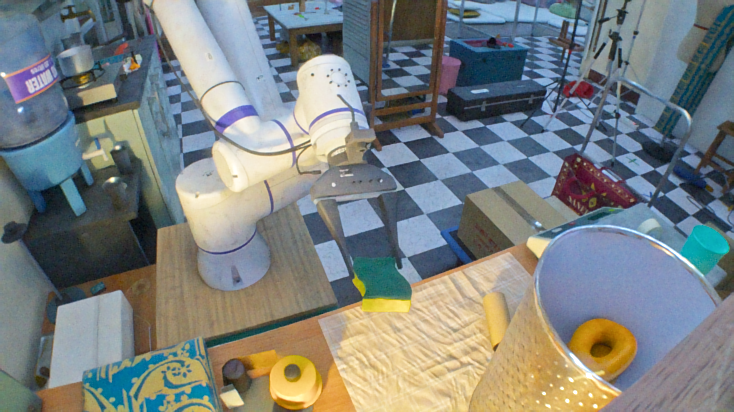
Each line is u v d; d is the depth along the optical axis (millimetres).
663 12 2898
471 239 1685
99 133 1301
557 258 432
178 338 820
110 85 1251
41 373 816
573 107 3332
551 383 319
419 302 715
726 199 2268
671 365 186
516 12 3882
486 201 1607
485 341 647
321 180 586
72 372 812
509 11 6484
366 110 633
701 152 2766
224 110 666
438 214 2120
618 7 3333
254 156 654
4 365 792
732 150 2477
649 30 3099
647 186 2367
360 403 563
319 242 1947
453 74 3258
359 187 602
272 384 544
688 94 2272
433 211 2140
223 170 672
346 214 2115
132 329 1029
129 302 1122
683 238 677
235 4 813
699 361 185
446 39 4917
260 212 887
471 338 653
